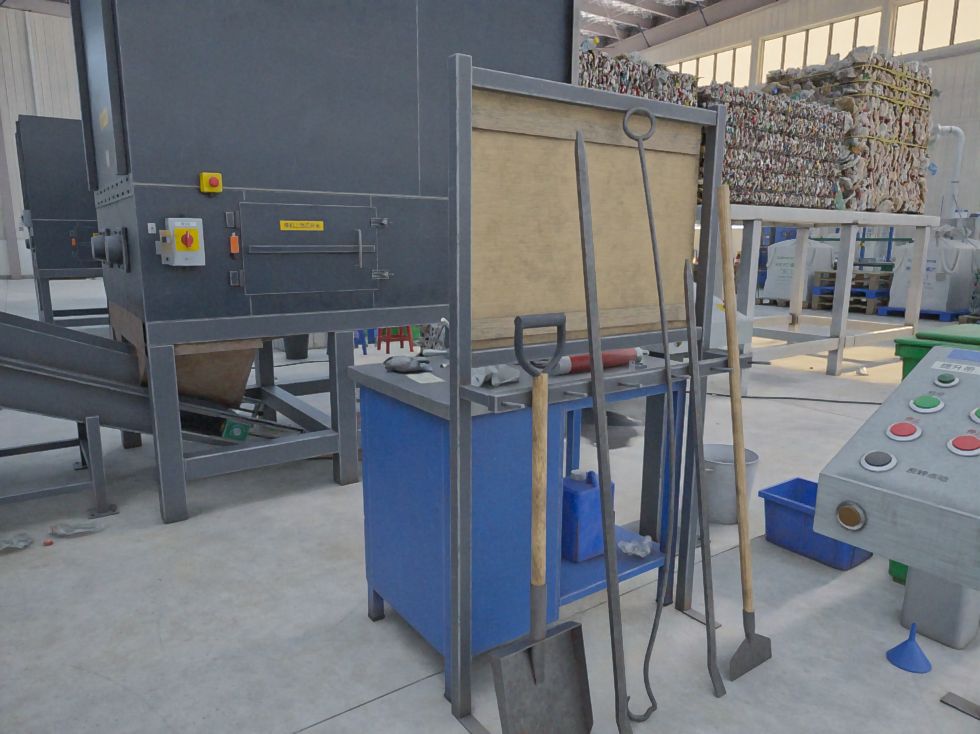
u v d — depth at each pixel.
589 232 1.548
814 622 2.183
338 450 3.331
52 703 1.782
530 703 1.580
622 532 2.412
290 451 3.186
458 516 1.616
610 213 1.818
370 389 1.998
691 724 1.719
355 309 3.258
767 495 2.713
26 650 2.011
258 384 4.381
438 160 3.388
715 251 2.019
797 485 2.893
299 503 3.149
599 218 1.798
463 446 1.589
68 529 2.852
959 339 2.177
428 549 1.804
